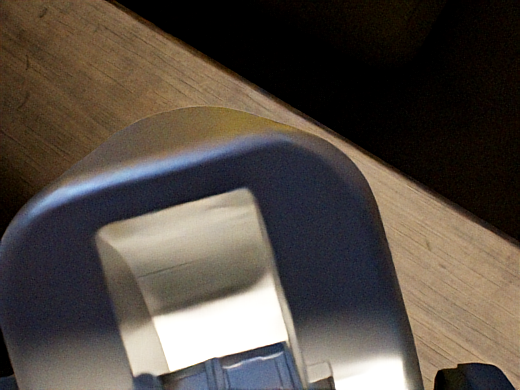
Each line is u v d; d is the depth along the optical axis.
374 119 1.165
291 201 0.128
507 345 0.361
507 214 1.081
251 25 1.258
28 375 0.127
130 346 0.132
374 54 1.104
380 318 0.128
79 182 0.128
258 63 1.243
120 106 0.449
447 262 0.376
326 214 0.128
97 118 0.453
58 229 0.127
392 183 0.391
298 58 1.222
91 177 0.128
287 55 1.229
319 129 0.409
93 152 0.151
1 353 0.451
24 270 0.127
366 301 0.128
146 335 0.152
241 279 0.164
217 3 1.284
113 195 0.127
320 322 0.128
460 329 0.369
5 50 0.482
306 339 0.128
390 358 0.129
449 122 1.128
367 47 1.067
